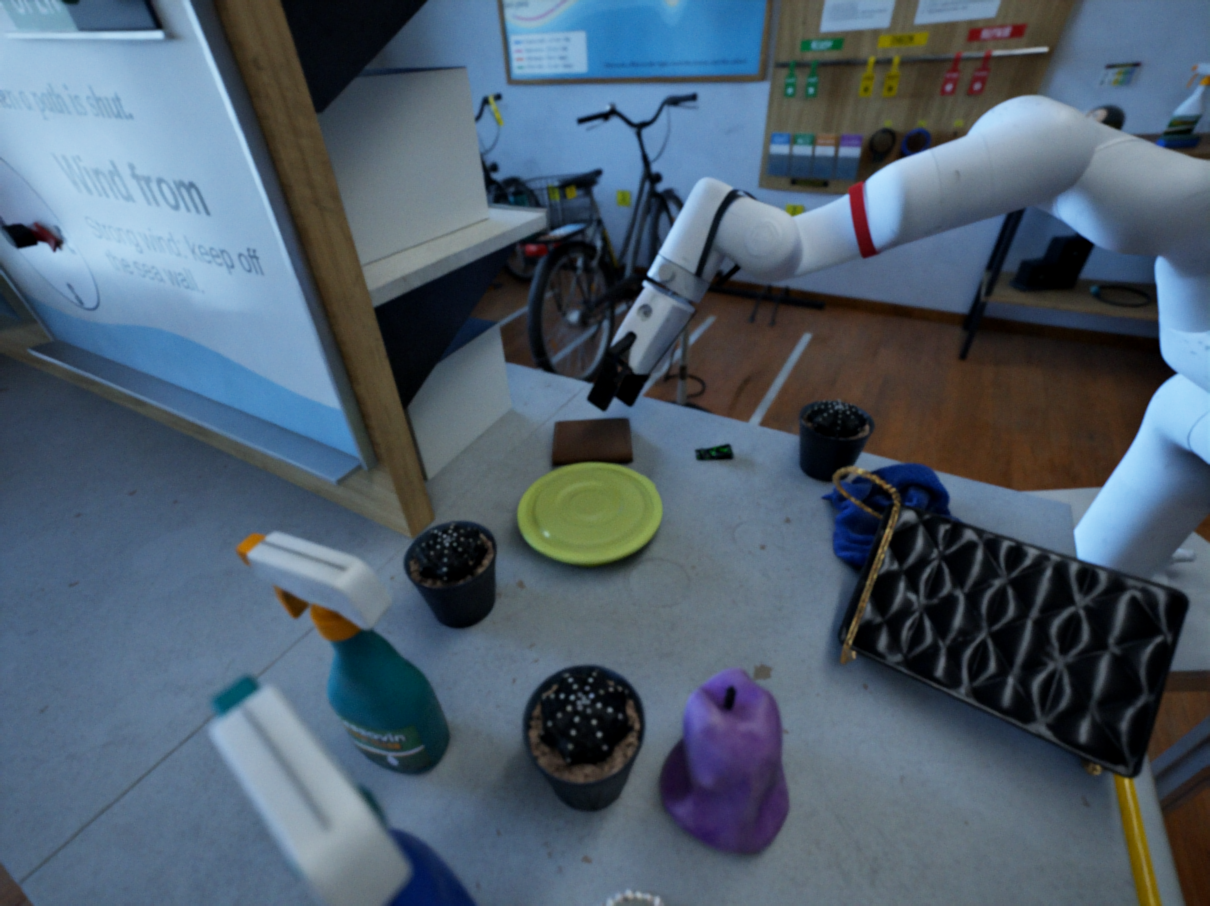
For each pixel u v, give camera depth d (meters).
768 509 0.684
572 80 3.392
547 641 0.547
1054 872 0.387
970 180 0.548
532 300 2.259
